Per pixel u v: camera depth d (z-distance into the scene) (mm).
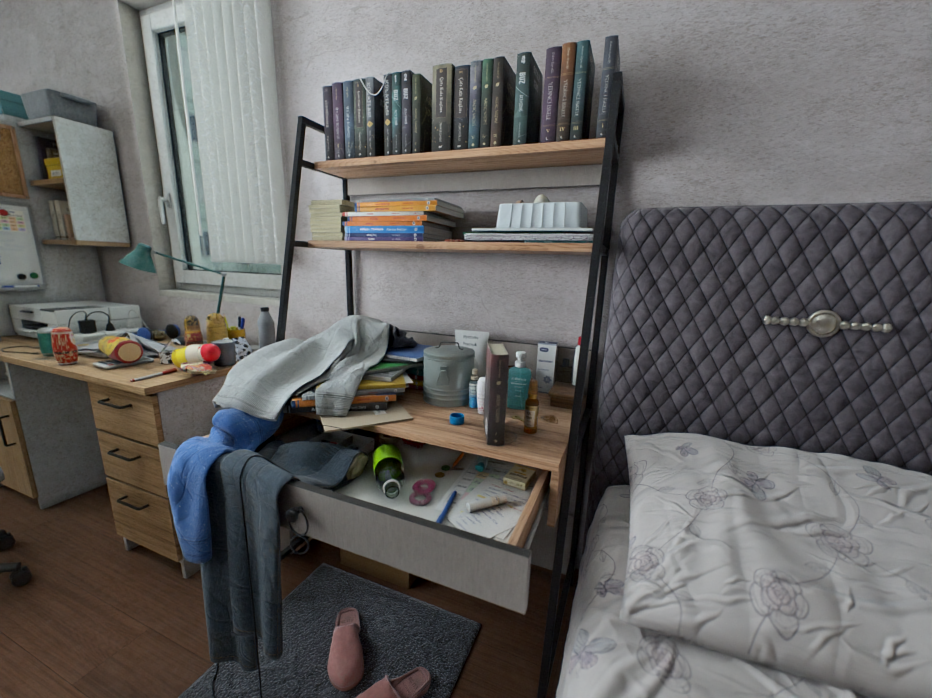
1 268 1899
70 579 1440
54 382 1812
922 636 543
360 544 789
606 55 980
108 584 1424
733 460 854
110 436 1427
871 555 659
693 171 1115
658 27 1080
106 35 1888
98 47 1925
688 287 992
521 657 1208
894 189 968
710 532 706
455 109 1146
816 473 811
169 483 913
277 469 862
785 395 953
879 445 904
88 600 1355
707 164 1099
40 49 2095
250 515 891
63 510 1823
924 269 822
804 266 897
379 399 1114
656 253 1008
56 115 1829
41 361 1514
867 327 861
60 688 1079
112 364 1448
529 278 1351
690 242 975
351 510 780
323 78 1497
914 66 914
